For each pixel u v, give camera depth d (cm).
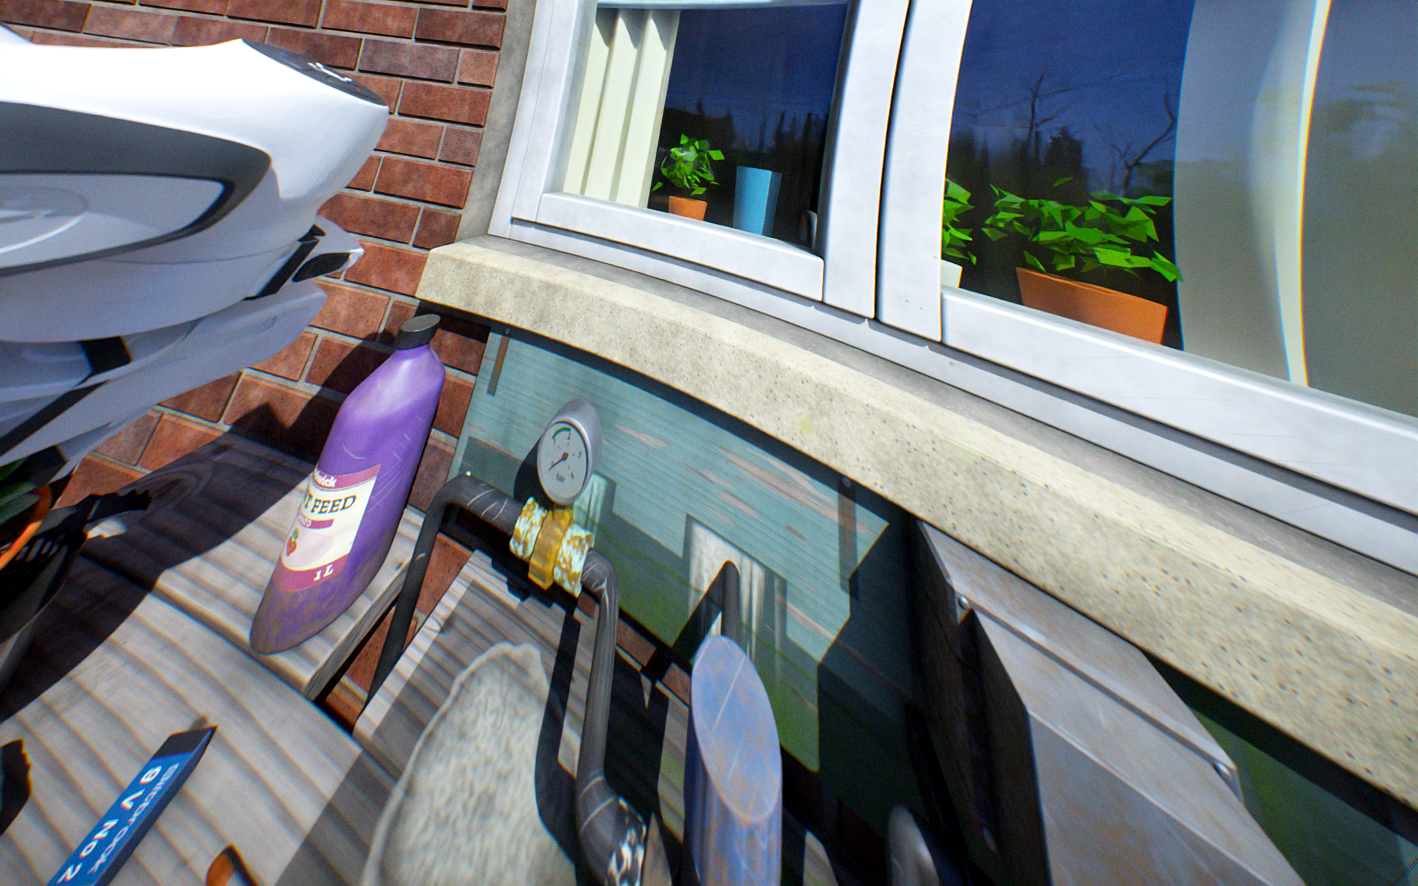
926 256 40.8
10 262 17.8
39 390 23.9
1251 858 23.1
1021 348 38.2
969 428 33.8
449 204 56.6
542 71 61.2
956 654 28.7
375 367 56.0
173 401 64.7
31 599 35.5
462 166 57.7
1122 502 31.0
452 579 47.6
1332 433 34.1
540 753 34.4
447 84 61.0
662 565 39.0
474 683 36.9
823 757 34.5
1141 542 29.3
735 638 32.8
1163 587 29.0
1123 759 24.4
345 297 59.5
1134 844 23.5
